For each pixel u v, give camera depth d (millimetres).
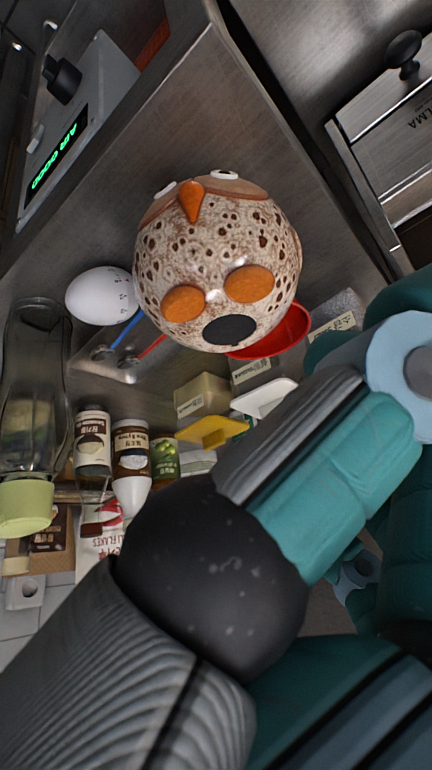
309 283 457
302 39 400
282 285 275
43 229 338
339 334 100
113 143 284
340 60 422
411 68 376
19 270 374
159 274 264
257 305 270
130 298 368
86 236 351
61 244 355
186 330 283
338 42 407
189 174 314
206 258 250
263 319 285
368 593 100
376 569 106
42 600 925
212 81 259
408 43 354
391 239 347
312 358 102
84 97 372
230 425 588
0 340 462
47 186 369
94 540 929
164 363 565
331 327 464
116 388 609
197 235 250
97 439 607
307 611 813
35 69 746
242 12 373
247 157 309
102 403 647
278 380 484
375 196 373
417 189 381
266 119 286
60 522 935
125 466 668
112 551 932
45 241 349
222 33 246
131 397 644
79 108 373
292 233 286
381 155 380
